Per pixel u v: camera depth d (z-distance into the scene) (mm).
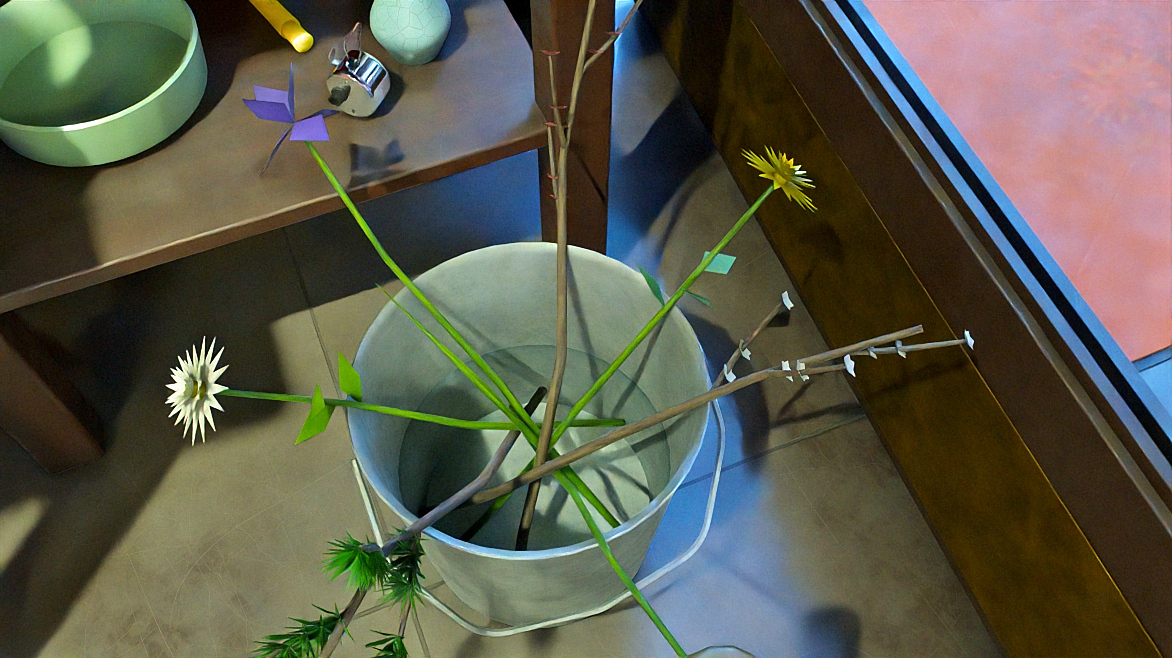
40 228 724
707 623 793
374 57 822
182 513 841
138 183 748
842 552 826
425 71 814
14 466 863
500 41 833
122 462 866
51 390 777
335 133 776
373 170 756
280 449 873
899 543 830
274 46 829
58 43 815
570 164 806
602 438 696
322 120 624
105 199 739
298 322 945
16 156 762
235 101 794
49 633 786
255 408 895
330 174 652
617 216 1016
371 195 758
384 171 755
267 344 931
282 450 873
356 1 859
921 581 813
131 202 738
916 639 788
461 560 637
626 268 708
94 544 826
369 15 850
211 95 798
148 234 722
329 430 884
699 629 791
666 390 738
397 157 763
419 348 738
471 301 744
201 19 846
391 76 810
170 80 734
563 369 729
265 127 779
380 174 754
